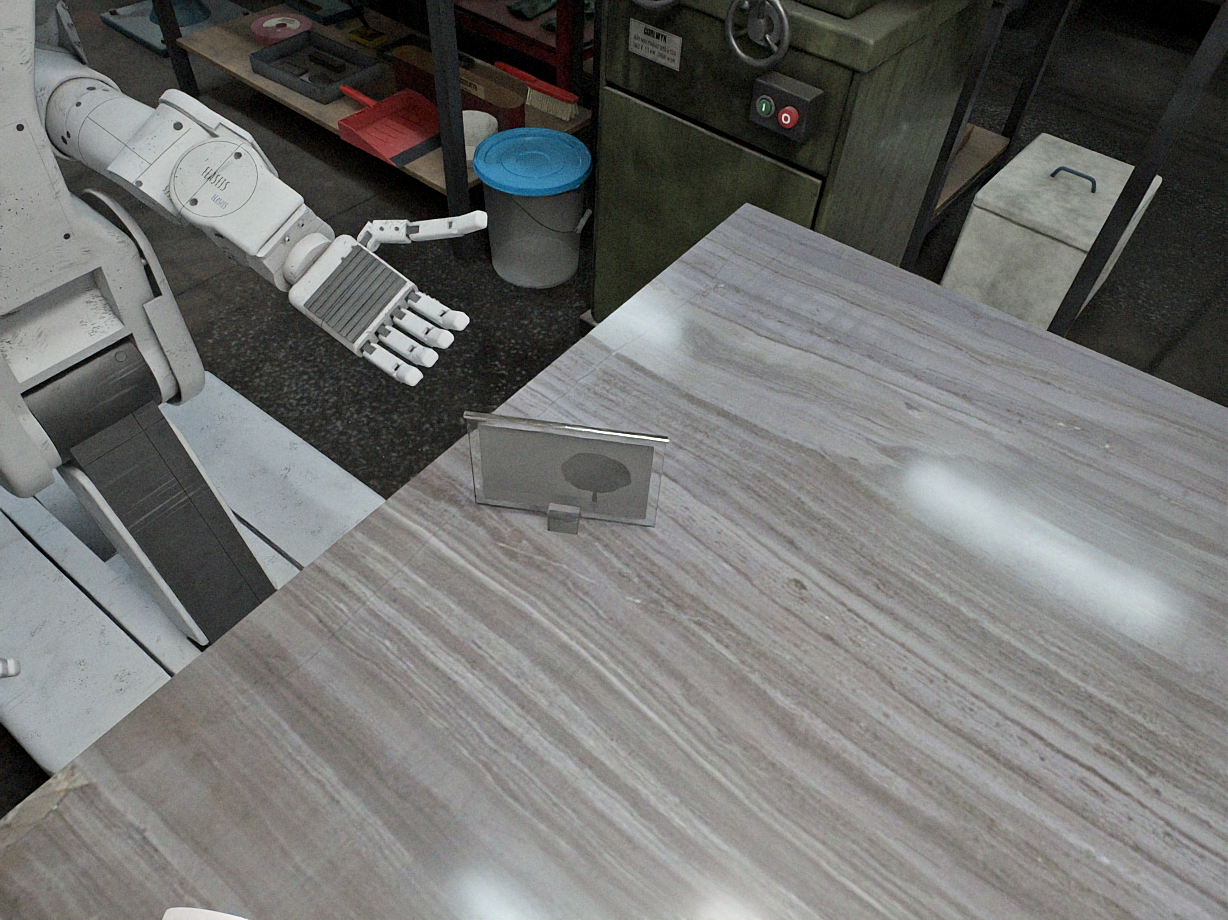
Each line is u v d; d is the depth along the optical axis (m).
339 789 0.668
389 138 2.292
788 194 1.490
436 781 0.676
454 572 0.802
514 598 0.787
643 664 0.750
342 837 0.645
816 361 1.017
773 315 1.068
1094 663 0.773
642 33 1.512
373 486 1.761
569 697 0.727
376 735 0.697
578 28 2.445
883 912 0.630
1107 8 3.590
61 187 0.752
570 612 0.780
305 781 0.671
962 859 0.657
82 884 0.616
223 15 3.063
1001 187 2.050
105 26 3.033
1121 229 1.760
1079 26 3.455
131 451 0.950
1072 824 0.678
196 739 0.688
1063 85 3.105
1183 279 2.368
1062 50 3.299
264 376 1.950
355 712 0.709
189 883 0.620
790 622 0.785
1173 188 2.678
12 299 0.775
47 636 1.095
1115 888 0.649
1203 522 0.886
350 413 1.889
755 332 1.046
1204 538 0.872
